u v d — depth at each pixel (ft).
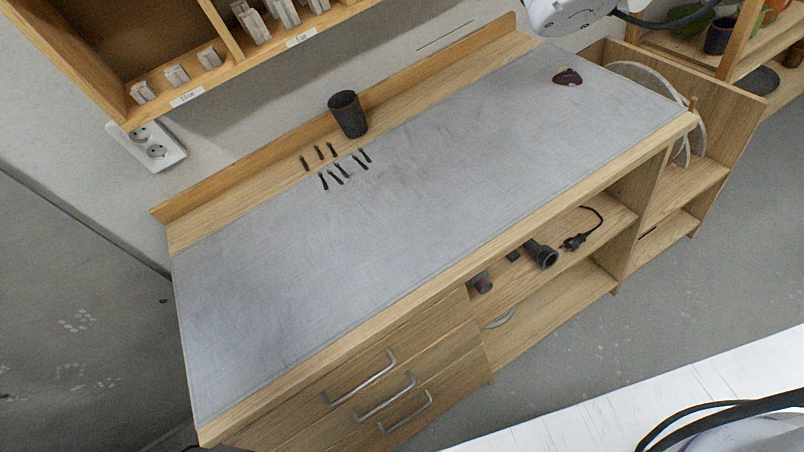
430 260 2.330
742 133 3.617
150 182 2.910
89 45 2.227
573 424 2.068
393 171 2.864
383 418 3.166
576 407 2.112
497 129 2.874
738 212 4.996
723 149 3.874
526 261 3.491
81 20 2.143
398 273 2.328
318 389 2.294
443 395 3.574
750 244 4.713
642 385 2.100
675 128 2.502
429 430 4.324
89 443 4.219
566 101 2.883
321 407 2.467
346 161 3.056
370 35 3.055
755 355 2.055
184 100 2.171
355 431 3.040
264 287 2.499
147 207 3.017
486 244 2.315
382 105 3.409
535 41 3.458
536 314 4.443
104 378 3.744
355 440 3.169
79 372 3.547
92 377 3.661
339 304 2.293
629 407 2.053
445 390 3.509
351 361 2.278
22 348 3.106
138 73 2.432
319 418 2.586
